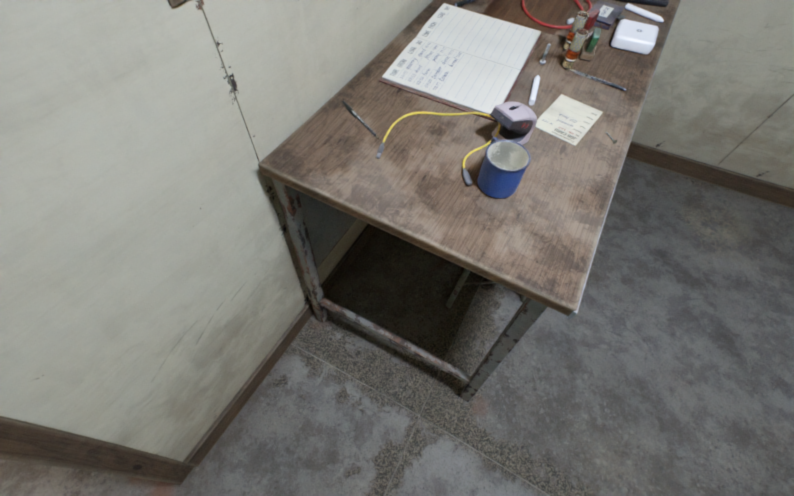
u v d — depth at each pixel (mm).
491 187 742
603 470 1201
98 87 493
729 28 1522
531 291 654
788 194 1832
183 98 592
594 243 717
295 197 852
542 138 875
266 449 1159
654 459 1232
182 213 679
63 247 538
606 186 803
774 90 1598
